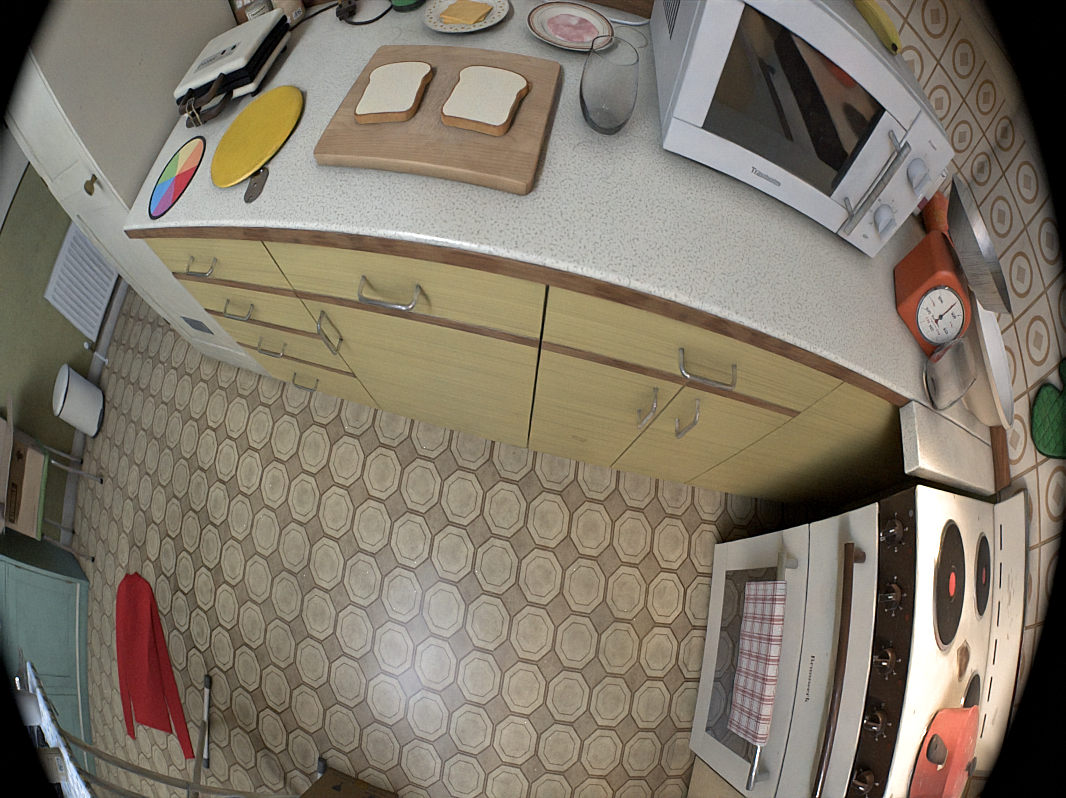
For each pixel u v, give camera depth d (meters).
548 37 0.539
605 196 0.453
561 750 1.002
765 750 0.570
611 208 0.448
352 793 0.849
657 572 1.169
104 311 1.276
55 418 0.931
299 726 0.975
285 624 1.080
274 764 0.913
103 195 0.436
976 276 0.232
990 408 0.285
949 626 0.265
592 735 1.016
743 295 0.420
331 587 1.131
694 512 1.224
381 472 1.248
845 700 0.396
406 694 1.044
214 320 0.942
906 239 0.497
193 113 0.503
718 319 0.420
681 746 0.990
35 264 0.653
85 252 1.036
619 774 0.971
